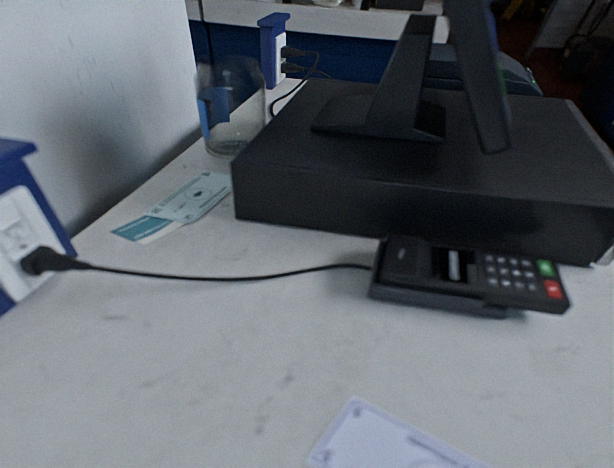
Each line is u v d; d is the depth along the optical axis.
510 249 0.502
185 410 0.332
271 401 0.341
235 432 0.319
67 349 0.374
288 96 0.985
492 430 0.332
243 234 0.527
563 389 0.367
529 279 0.425
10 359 0.364
